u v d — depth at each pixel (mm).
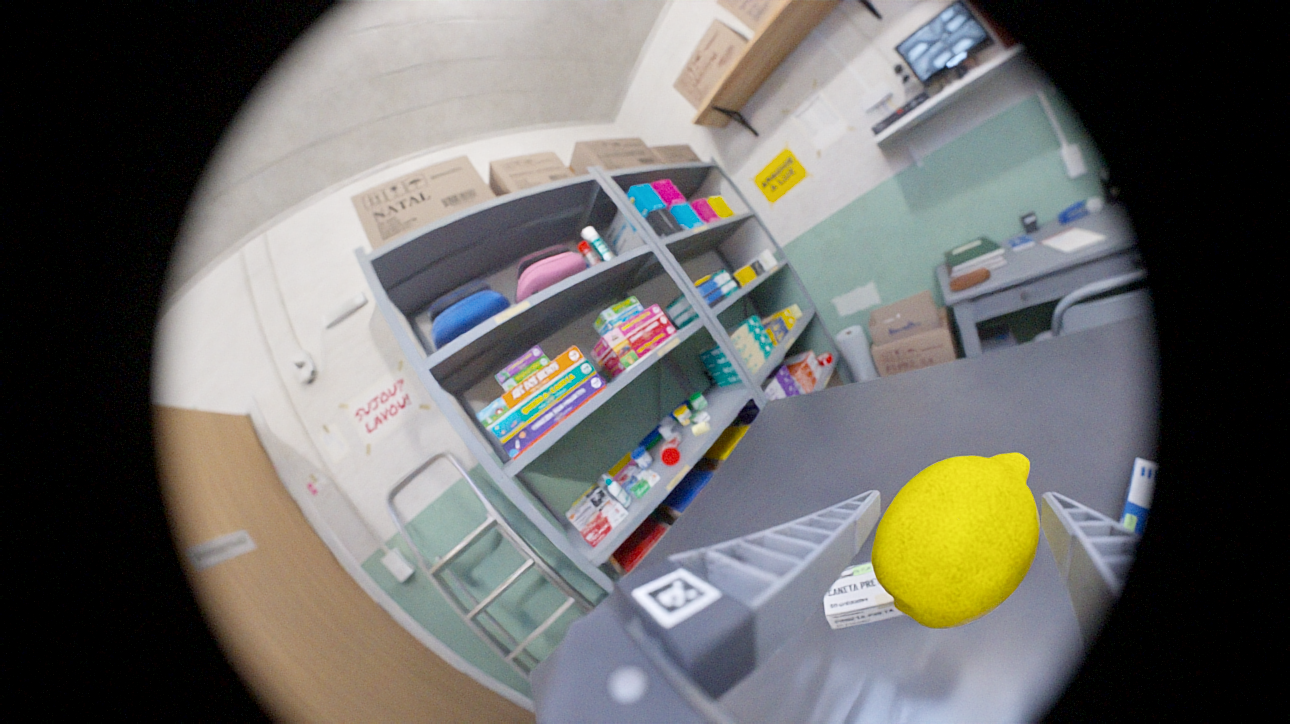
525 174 789
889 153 755
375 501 695
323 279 657
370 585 604
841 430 567
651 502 789
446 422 882
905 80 483
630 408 1268
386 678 403
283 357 554
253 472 390
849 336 1322
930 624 64
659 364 1363
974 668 102
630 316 960
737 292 1141
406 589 678
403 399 809
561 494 1053
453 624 729
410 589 686
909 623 188
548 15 588
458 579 742
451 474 861
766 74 805
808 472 535
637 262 1076
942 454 324
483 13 444
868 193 939
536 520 625
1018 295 465
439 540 788
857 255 1170
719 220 1191
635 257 1000
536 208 872
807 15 471
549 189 819
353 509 638
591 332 1234
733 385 1236
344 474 649
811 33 572
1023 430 224
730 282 1215
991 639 109
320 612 371
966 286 597
